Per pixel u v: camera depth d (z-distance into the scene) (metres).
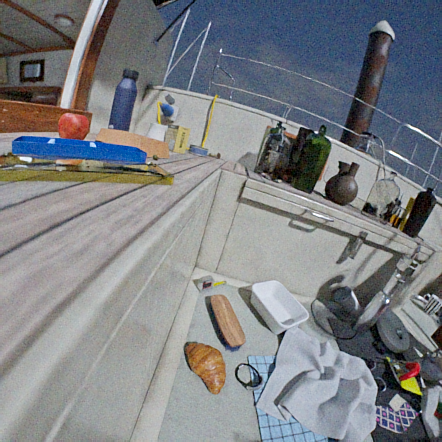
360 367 0.430
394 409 0.304
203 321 0.534
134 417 0.213
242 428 0.276
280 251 0.716
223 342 0.482
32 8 0.506
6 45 0.853
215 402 0.322
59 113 0.466
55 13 0.605
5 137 0.264
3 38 0.734
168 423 0.256
